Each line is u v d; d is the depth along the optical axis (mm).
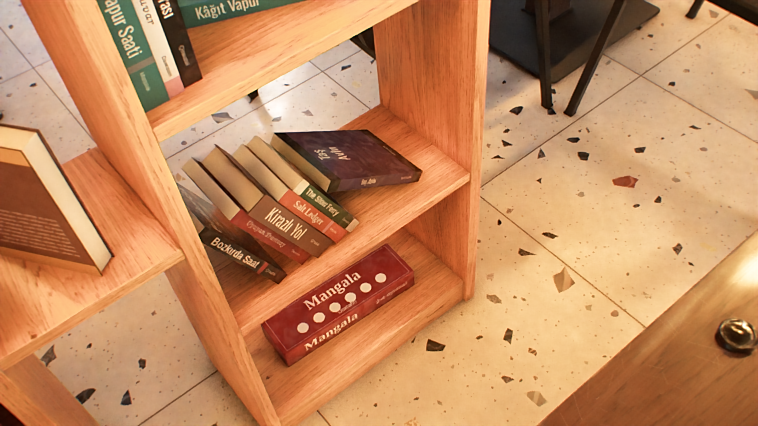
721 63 1931
